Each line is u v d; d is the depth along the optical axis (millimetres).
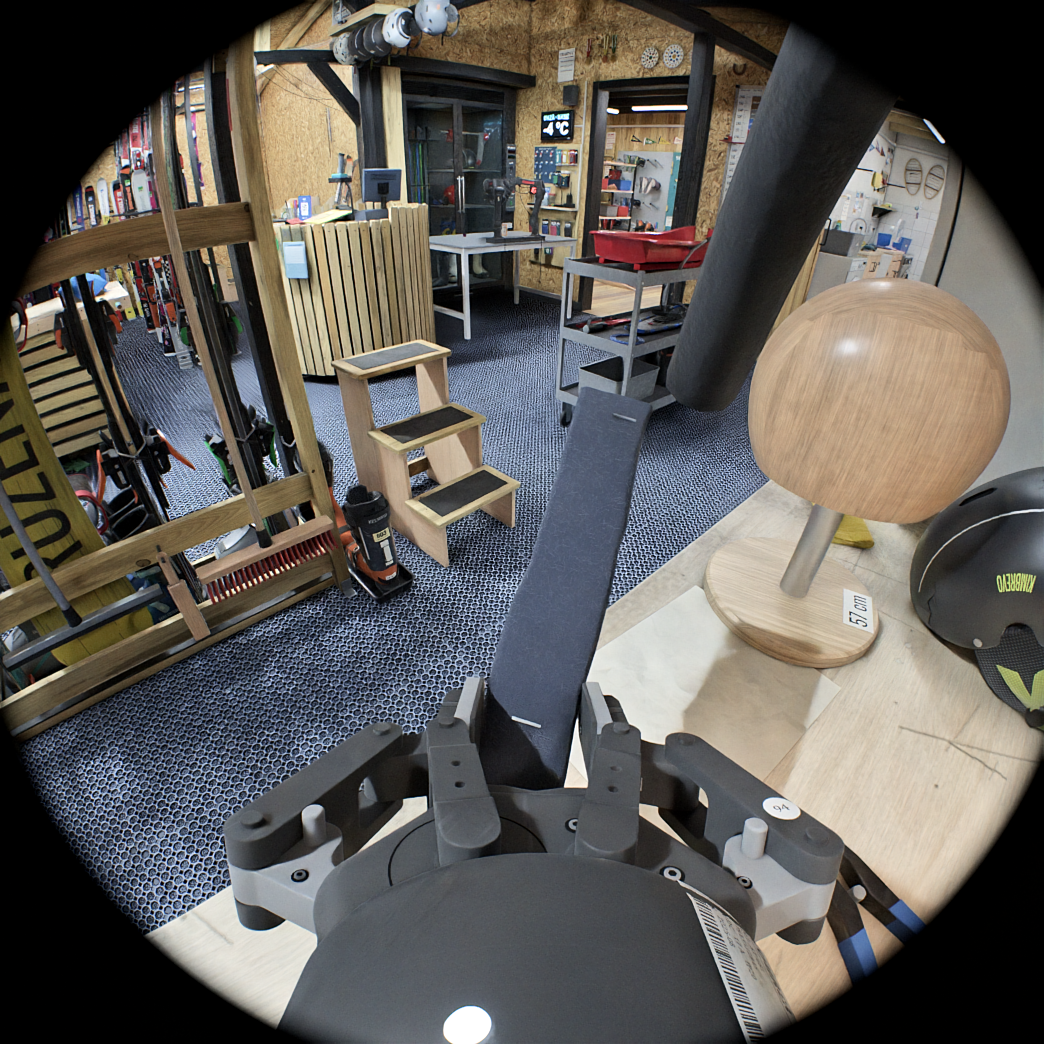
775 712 397
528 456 2625
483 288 5477
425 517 1772
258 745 1267
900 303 302
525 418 3018
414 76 3874
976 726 377
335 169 4433
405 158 4182
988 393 288
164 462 1240
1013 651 367
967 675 423
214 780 1176
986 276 552
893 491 336
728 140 3514
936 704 399
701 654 446
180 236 968
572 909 51
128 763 1175
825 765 358
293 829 99
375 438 1790
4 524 970
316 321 3129
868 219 5970
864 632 446
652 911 53
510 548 1981
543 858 60
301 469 1804
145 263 3750
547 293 5059
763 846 101
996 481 417
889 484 333
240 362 3788
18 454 939
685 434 2903
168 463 1249
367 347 3267
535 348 4171
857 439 326
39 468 990
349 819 117
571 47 4084
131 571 1209
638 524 2145
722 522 618
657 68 3659
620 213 7118
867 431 320
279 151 5149
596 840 87
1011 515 373
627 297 6068
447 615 1684
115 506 1475
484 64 4186
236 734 1288
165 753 1219
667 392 2888
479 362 3843
